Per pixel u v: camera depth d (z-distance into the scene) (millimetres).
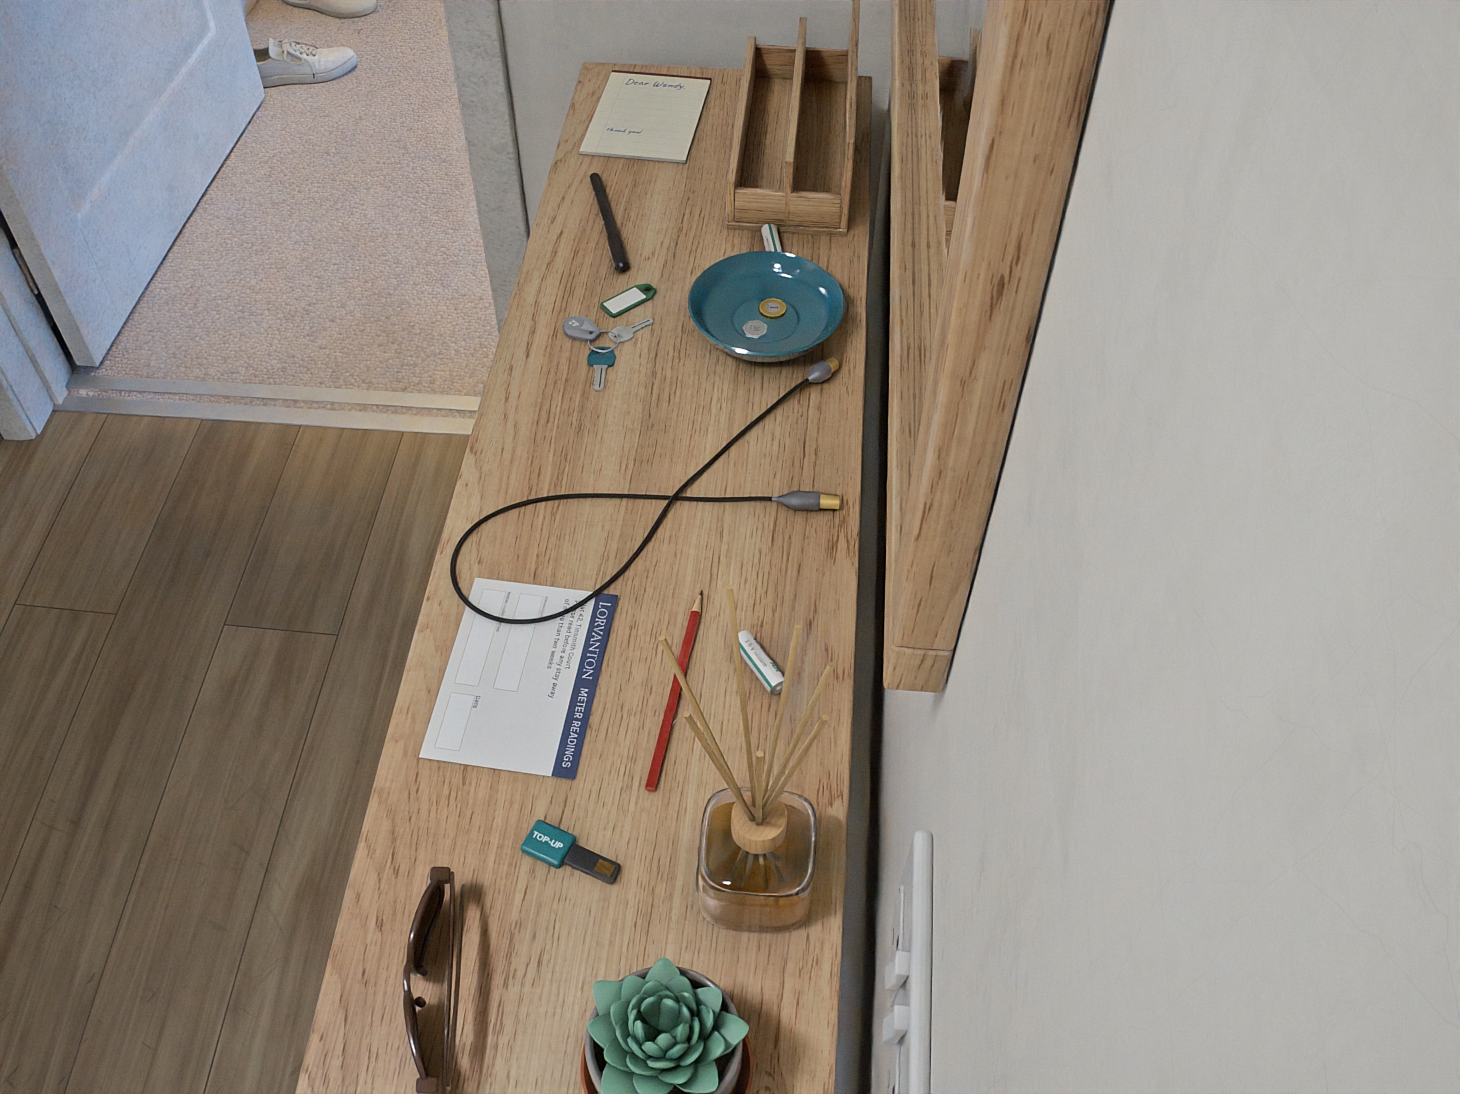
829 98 1294
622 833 810
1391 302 149
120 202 2221
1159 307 259
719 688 876
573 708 864
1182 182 245
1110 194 308
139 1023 1516
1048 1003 308
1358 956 144
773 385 1052
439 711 862
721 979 751
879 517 1142
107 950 1574
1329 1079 147
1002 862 392
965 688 509
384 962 755
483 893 784
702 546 950
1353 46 162
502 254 1714
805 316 1090
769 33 1438
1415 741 136
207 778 1732
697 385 1052
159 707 1801
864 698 1163
